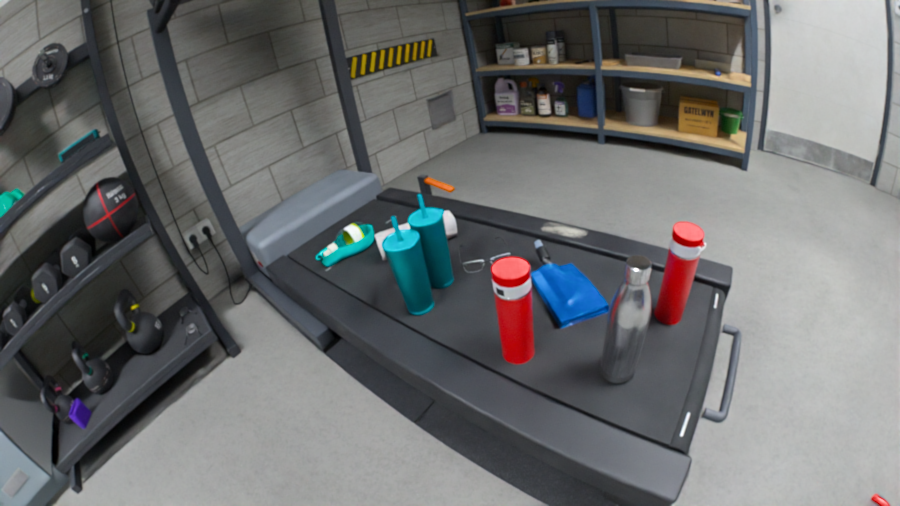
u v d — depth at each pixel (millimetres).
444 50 2071
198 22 969
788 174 1373
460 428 732
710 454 531
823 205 1086
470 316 820
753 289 852
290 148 1508
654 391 558
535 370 662
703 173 1512
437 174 1998
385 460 692
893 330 482
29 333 487
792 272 849
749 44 1322
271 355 1019
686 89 1796
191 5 911
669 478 409
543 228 1048
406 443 723
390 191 1492
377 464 685
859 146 1089
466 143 2398
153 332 896
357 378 896
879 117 878
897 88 654
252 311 1231
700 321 655
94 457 644
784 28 1130
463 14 2038
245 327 1156
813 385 534
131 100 857
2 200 392
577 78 2258
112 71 761
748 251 991
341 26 1492
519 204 1536
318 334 961
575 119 2117
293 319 1057
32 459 382
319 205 1334
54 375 731
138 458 677
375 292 956
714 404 620
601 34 1950
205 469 674
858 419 389
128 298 884
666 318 668
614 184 1550
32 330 498
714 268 757
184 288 1247
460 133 2407
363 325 837
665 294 647
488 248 1034
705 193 1353
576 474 508
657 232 1189
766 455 469
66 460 488
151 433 764
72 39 556
